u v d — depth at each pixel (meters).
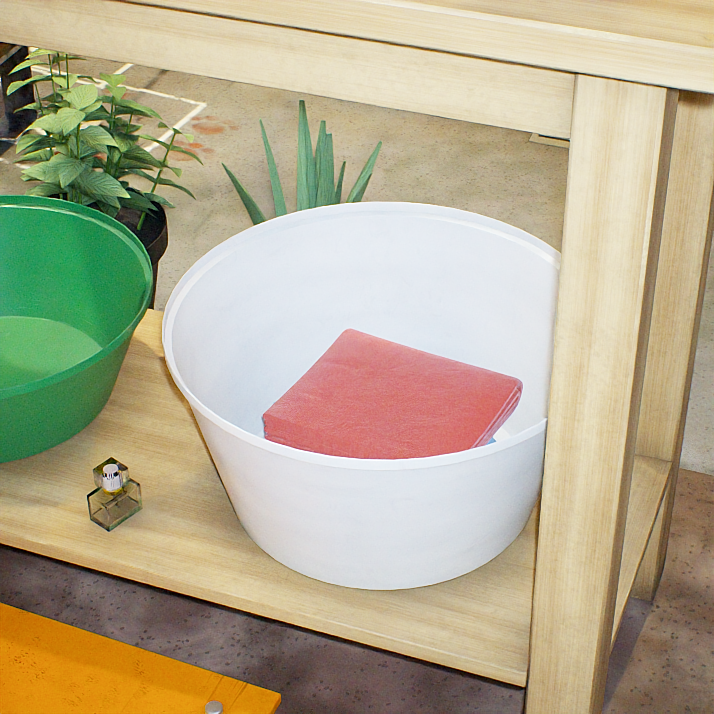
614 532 1.261
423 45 1.027
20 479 1.594
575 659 1.354
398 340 1.678
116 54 1.190
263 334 1.625
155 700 1.609
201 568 1.493
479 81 1.095
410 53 1.101
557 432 1.221
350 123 2.581
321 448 1.494
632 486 1.579
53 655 1.658
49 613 1.723
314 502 1.374
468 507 1.388
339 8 1.033
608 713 1.607
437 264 1.637
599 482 1.234
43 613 1.723
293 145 2.525
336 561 1.439
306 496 1.372
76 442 1.639
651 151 1.057
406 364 1.560
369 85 1.128
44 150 2.019
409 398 1.517
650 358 1.546
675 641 1.684
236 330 1.596
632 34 0.976
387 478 1.329
